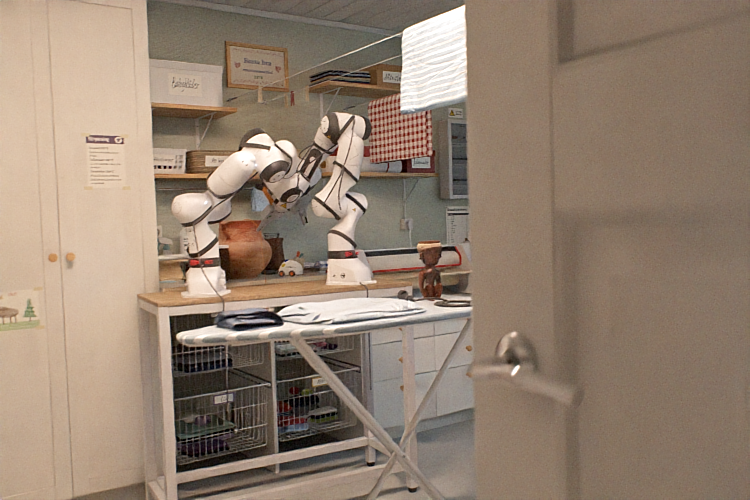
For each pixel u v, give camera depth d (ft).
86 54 9.141
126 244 9.476
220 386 12.273
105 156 9.298
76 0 9.035
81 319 9.172
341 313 6.449
